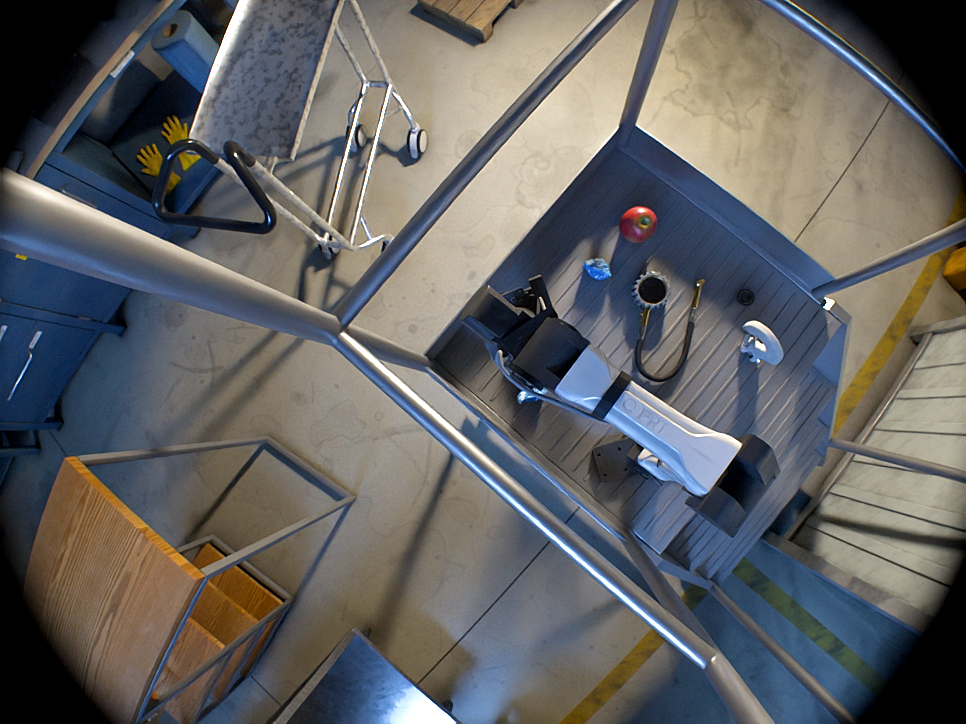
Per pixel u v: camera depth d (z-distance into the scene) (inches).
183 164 77.68
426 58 81.81
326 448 77.19
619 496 33.76
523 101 17.83
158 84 82.05
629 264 35.19
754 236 33.62
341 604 74.54
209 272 10.28
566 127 77.55
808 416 41.56
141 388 82.41
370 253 79.42
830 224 71.06
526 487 72.95
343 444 76.92
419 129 75.96
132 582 38.18
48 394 76.73
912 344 67.74
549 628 70.55
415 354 29.61
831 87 72.89
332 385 78.06
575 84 78.11
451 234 78.09
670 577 69.22
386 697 64.69
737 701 12.65
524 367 19.41
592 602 70.20
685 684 67.28
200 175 77.25
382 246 74.91
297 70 44.28
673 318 34.46
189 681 48.29
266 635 72.92
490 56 80.41
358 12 55.08
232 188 83.89
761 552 67.93
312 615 74.91
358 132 77.66
